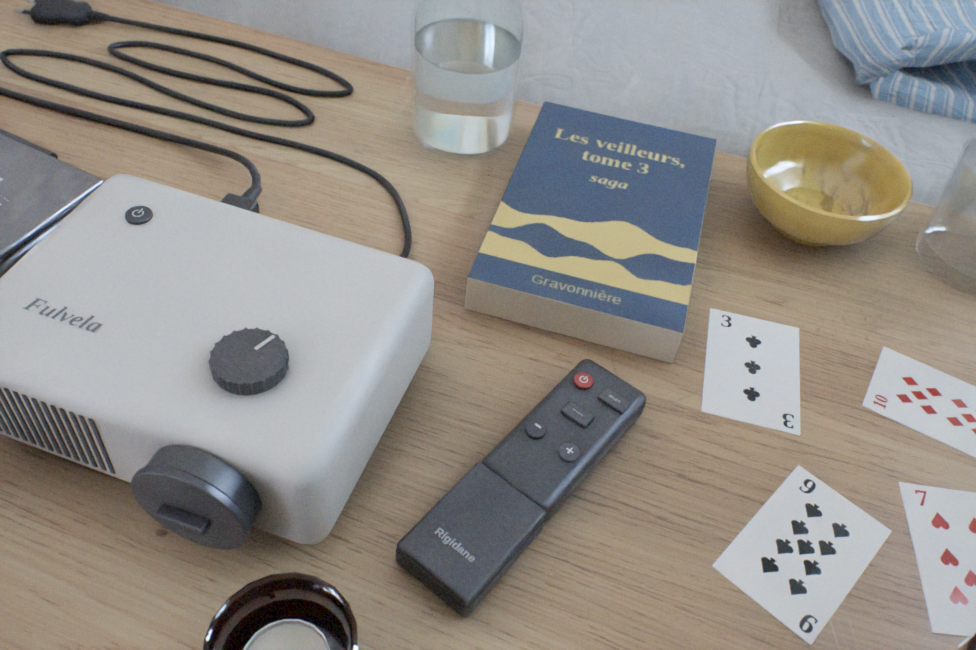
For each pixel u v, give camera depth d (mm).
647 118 700
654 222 575
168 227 459
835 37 767
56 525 421
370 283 443
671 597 422
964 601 432
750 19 813
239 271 441
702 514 456
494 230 555
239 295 430
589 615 412
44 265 432
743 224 626
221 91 684
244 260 447
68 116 645
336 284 441
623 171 611
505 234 554
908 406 519
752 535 449
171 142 634
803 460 486
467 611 399
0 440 450
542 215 570
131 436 386
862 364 540
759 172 585
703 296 571
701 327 551
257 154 634
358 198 610
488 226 601
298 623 378
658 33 766
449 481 456
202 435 374
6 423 421
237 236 459
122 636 387
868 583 436
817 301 576
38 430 414
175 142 630
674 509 456
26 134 626
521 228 559
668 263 547
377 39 747
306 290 436
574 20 759
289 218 589
